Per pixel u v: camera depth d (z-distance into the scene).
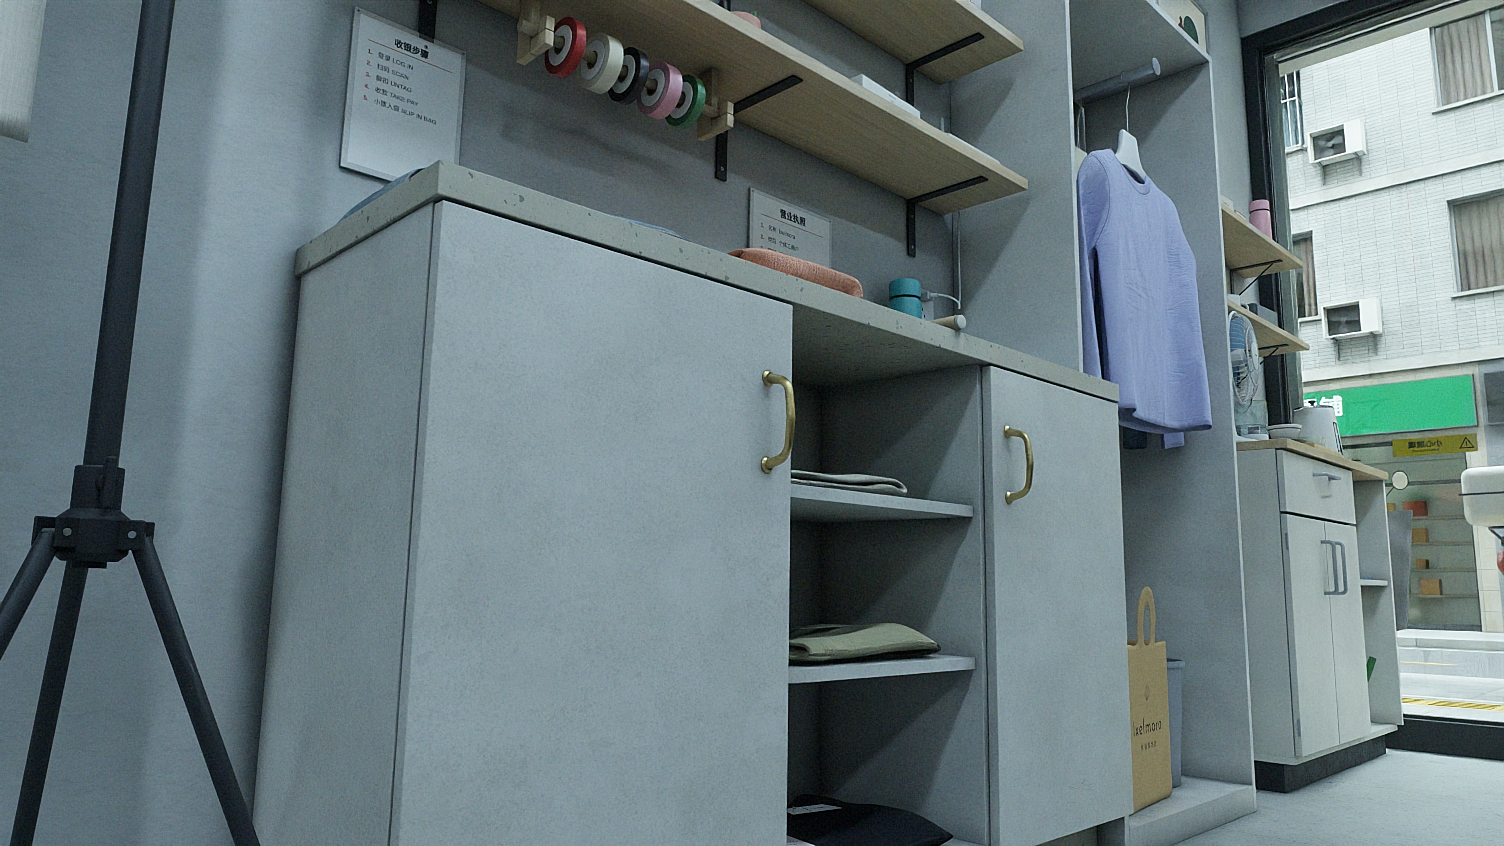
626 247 1.104
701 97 1.520
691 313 1.164
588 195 1.551
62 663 0.831
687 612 1.114
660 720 1.072
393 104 1.329
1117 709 1.799
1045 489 1.696
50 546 0.752
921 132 1.832
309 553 1.084
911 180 2.050
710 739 1.118
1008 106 2.196
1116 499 1.879
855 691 1.718
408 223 1.000
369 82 1.308
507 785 0.938
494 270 0.985
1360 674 2.835
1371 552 3.214
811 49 1.977
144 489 1.083
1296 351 3.436
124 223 0.825
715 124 1.590
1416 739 3.171
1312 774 2.617
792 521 1.771
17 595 0.728
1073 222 2.044
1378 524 3.209
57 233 1.050
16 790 0.977
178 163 1.140
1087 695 1.727
